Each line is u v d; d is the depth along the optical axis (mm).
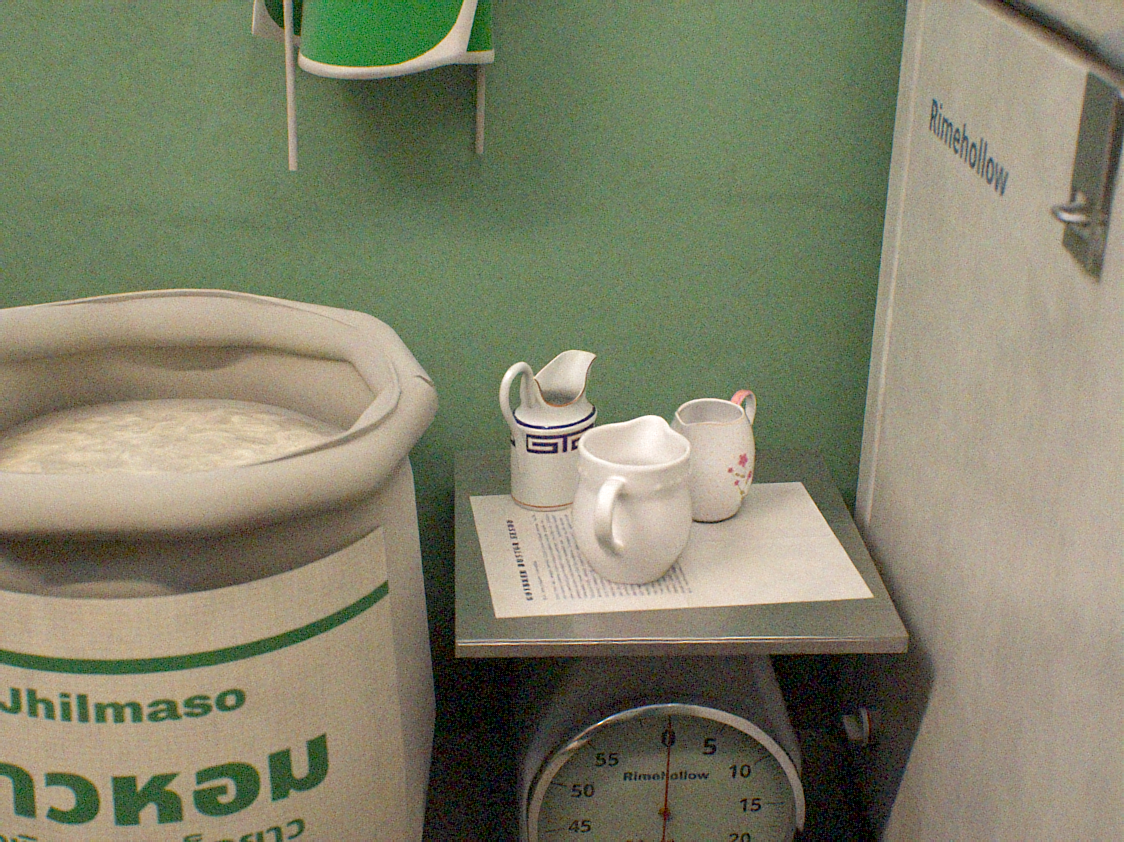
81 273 1513
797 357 1585
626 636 1265
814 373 1592
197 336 1445
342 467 1164
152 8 1425
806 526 1437
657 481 1290
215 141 1473
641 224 1524
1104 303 971
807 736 1739
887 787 1456
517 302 1547
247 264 1519
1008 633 1139
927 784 1334
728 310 1562
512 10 1442
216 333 1444
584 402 1446
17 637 1143
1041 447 1075
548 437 1420
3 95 1447
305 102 1464
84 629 1133
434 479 1613
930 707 1325
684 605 1309
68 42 1432
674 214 1522
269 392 1477
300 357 1438
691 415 1453
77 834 1186
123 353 1462
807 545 1405
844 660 1614
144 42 1436
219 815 1196
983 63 1189
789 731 1369
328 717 1223
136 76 1447
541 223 1519
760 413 1605
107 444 1386
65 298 1522
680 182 1511
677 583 1340
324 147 1480
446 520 1632
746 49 1467
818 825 1603
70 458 1359
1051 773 1058
